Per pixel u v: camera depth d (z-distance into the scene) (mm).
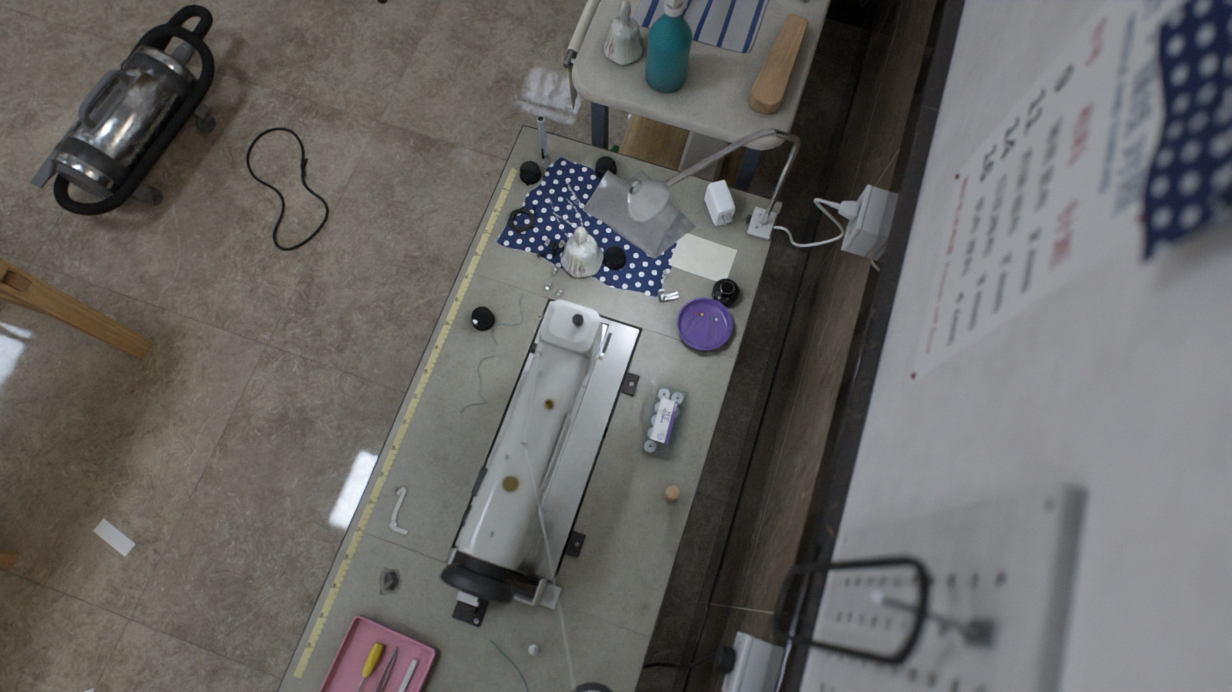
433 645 1257
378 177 2390
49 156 2209
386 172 2395
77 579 2015
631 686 1237
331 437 2133
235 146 2426
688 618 1983
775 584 1173
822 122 2450
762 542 1393
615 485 1338
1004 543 526
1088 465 485
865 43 2319
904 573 686
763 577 1281
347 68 2518
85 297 2265
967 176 937
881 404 994
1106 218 562
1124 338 491
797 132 2438
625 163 1539
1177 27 486
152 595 2002
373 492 1335
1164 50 495
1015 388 623
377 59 2529
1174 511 395
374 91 2489
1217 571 355
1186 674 354
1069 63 729
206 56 2307
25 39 2556
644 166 1536
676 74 1431
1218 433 383
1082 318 552
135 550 2038
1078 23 743
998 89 929
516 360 1410
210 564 2026
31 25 2574
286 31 2565
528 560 1215
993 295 731
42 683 1936
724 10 1534
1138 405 454
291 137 2436
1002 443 614
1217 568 356
